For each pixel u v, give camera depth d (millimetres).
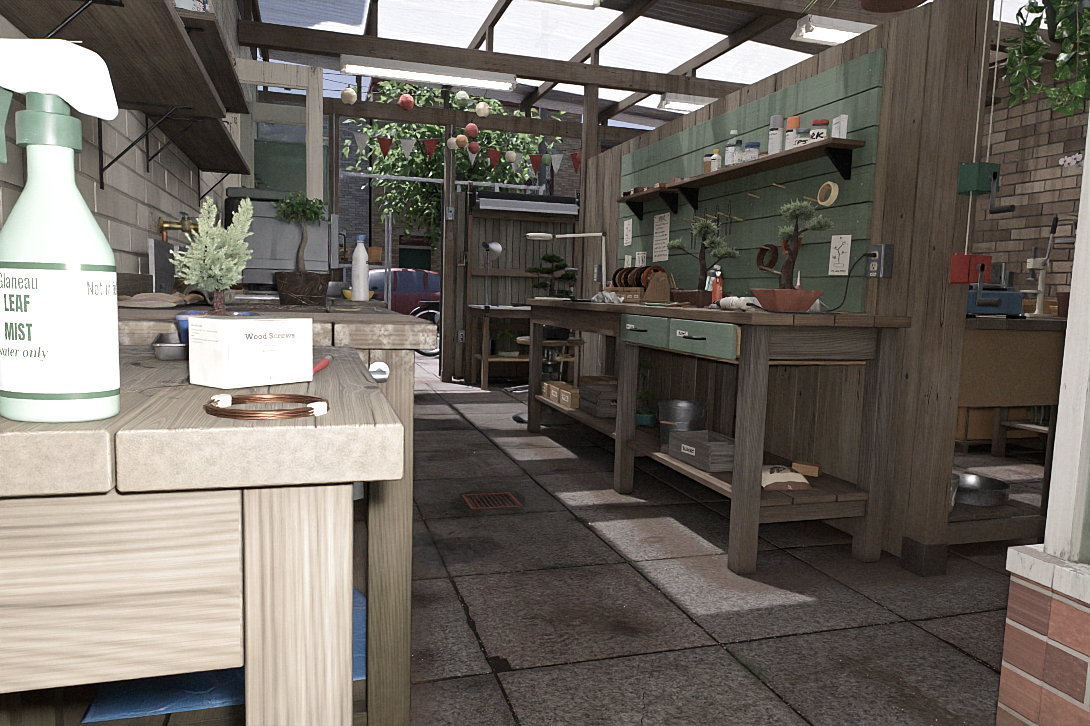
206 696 1230
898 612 2185
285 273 1946
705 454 2805
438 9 5249
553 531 2827
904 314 2565
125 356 825
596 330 3634
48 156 432
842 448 2868
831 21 4076
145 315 1091
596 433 4837
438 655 1844
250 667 491
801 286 3072
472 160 7211
